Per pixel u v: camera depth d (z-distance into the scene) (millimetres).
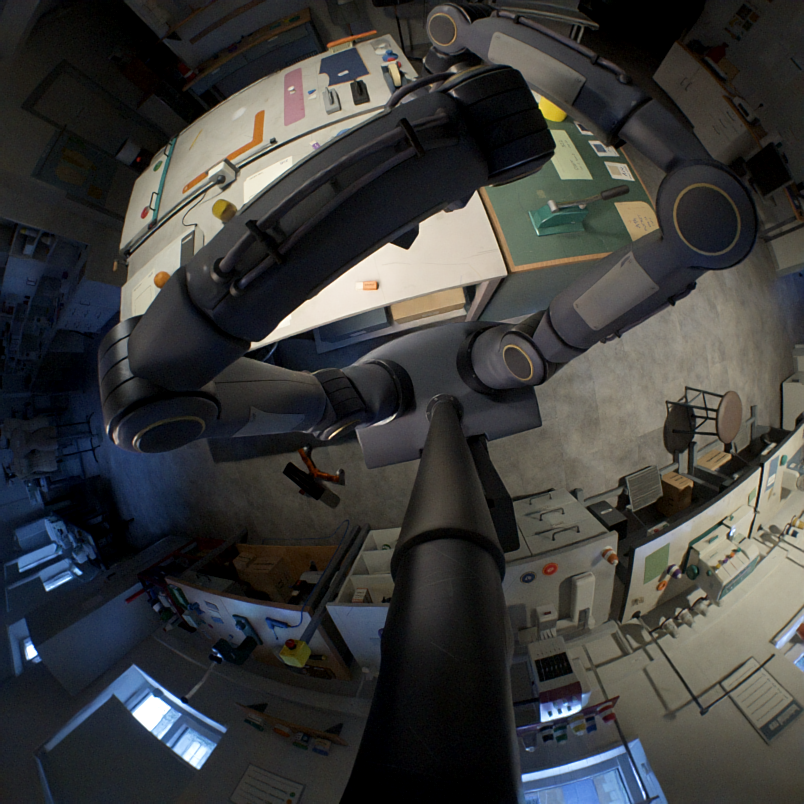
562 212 569
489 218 703
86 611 534
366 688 837
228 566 1750
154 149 1681
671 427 1390
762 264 1096
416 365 631
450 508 114
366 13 959
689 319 1338
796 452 535
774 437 915
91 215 1135
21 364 1577
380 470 1668
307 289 138
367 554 1356
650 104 80
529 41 96
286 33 831
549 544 971
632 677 463
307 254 117
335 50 685
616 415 1457
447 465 175
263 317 135
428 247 681
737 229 81
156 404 121
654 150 103
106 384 107
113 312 2048
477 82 84
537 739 337
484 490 333
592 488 1489
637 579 754
